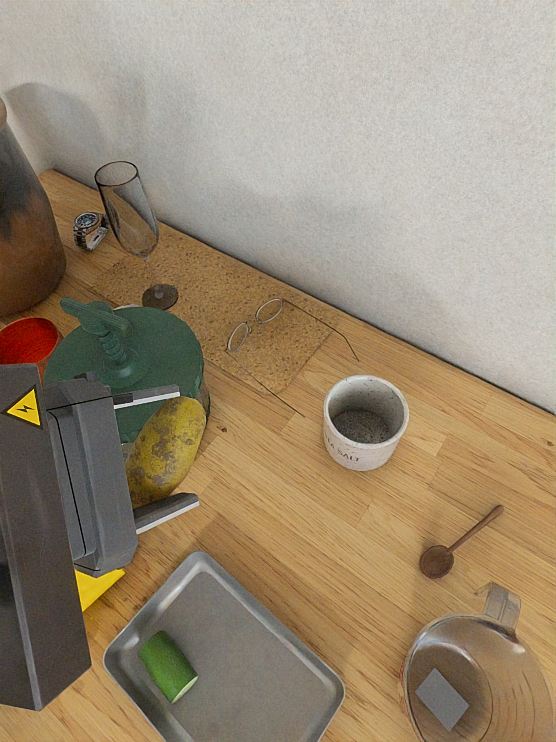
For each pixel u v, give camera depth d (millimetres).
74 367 526
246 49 501
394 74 427
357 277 647
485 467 559
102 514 266
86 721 432
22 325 614
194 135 643
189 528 530
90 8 593
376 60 428
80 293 749
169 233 819
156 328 555
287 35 462
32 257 673
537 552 502
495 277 514
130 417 487
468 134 425
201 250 790
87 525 261
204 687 442
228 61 525
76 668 176
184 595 489
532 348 551
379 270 612
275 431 596
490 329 570
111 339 479
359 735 420
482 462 563
